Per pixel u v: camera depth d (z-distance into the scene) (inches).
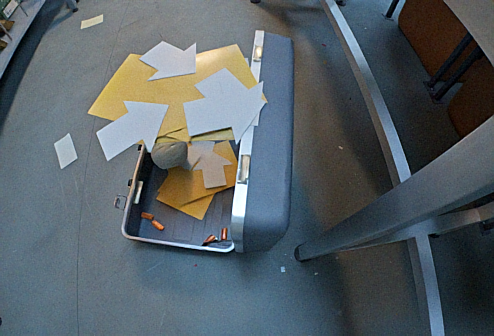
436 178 7.37
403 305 27.62
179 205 31.51
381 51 44.00
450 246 30.34
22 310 25.81
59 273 28.18
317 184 33.51
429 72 41.70
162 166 30.41
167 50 19.34
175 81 17.89
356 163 34.77
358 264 29.69
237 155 34.58
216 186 32.29
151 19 46.35
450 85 35.71
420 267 20.66
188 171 33.15
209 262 29.64
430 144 36.39
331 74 40.89
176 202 31.83
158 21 46.00
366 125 37.21
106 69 40.99
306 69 41.10
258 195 15.00
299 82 39.93
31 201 31.66
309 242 24.26
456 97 35.66
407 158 35.30
